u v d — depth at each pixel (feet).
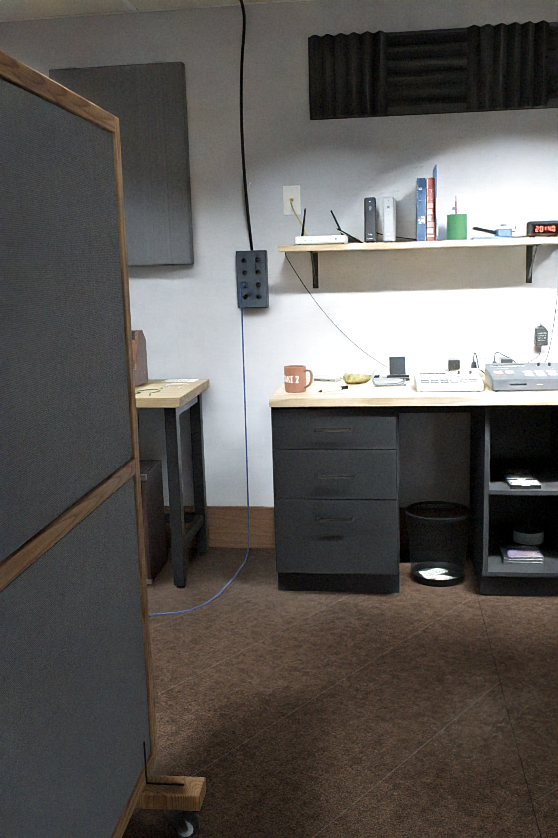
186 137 11.113
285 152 11.104
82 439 4.757
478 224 10.964
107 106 11.117
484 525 9.847
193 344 11.721
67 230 4.553
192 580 10.910
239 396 11.772
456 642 8.910
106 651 5.143
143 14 11.015
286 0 10.703
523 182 10.802
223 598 10.284
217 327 11.636
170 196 11.227
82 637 4.727
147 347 11.811
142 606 5.928
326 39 10.620
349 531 9.996
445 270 11.119
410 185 10.982
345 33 10.748
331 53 10.695
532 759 6.778
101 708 5.039
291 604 10.042
